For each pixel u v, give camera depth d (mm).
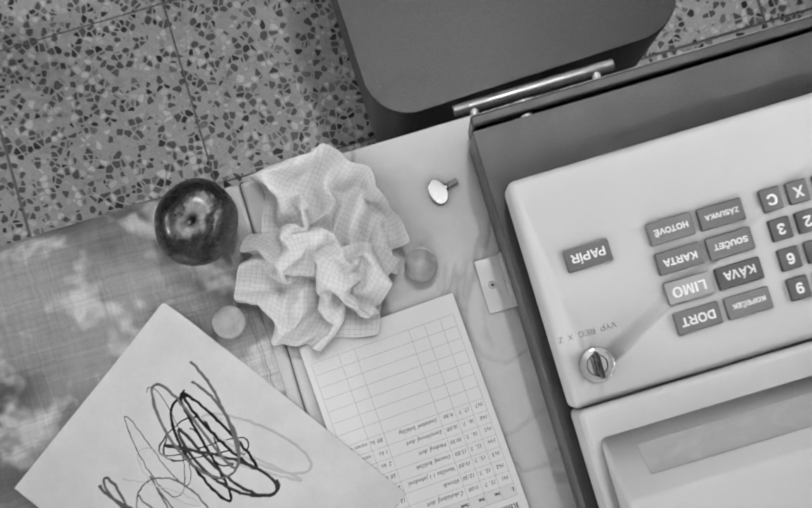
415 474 1250
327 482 1251
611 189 1112
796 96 1172
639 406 1088
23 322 1261
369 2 1630
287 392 1259
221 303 1262
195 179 1222
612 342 1105
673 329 1105
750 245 1104
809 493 1019
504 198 1168
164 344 1259
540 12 1628
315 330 1251
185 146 2178
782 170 1112
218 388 1257
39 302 1262
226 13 2190
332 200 1254
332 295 1227
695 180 1112
